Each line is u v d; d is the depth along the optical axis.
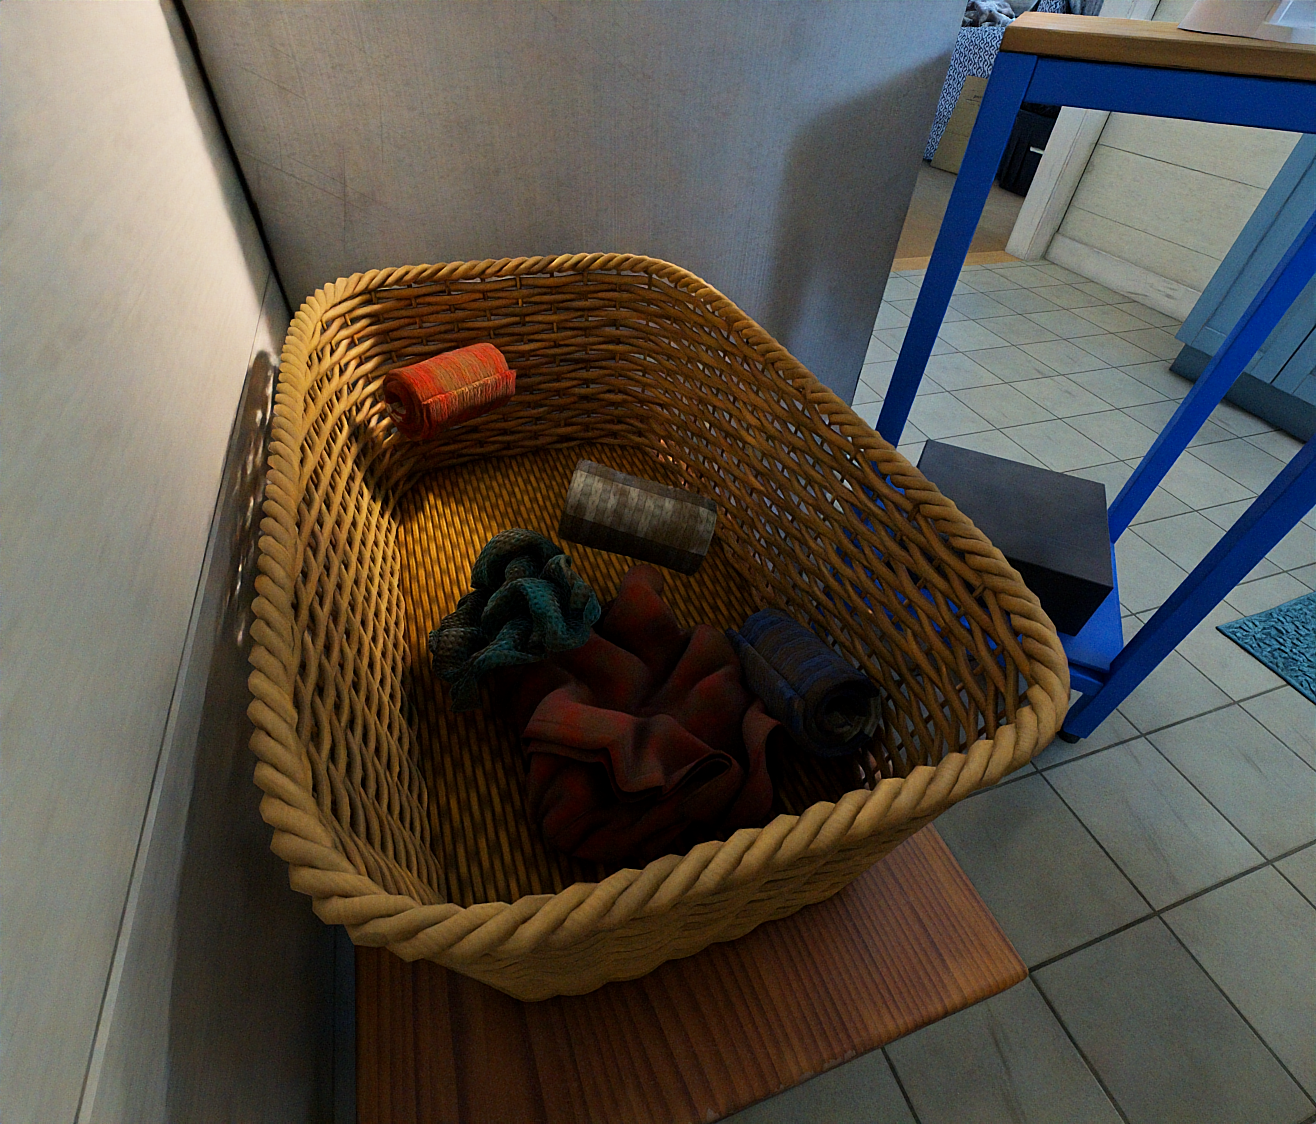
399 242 0.589
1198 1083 0.661
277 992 0.282
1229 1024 0.700
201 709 0.268
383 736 0.333
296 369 0.386
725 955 0.334
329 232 0.566
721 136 0.616
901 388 0.720
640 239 0.657
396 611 0.466
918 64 0.629
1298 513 0.634
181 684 0.257
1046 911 0.777
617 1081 0.295
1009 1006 0.703
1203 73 0.479
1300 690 1.037
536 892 0.343
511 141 0.564
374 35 0.489
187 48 0.456
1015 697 0.262
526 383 0.600
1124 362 1.920
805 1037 0.310
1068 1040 0.683
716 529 0.553
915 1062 0.663
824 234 0.719
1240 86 0.475
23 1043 0.149
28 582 0.183
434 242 0.598
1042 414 1.666
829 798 0.390
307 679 0.260
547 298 0.562
